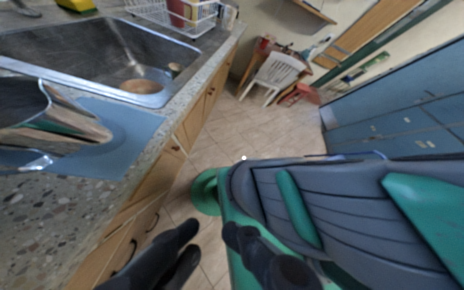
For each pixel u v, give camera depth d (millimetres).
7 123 114
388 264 66
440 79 1102
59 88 200
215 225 840
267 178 154
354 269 77
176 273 58
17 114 117
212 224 837
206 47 457
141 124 209
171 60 475
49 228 122
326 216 93
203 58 394
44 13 278
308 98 2477
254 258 54
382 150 1169
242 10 1159
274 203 141
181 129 404
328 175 93
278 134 1572
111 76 432
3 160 136
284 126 1706
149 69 513
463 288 52
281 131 1625
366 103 1593
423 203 59
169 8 367
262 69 1191
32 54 259
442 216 55
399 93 1327
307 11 1084
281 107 1956
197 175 981
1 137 78
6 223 116
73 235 124
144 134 201
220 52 463
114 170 163
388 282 65
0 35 219
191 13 399
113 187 154
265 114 1718
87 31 328
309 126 1913
